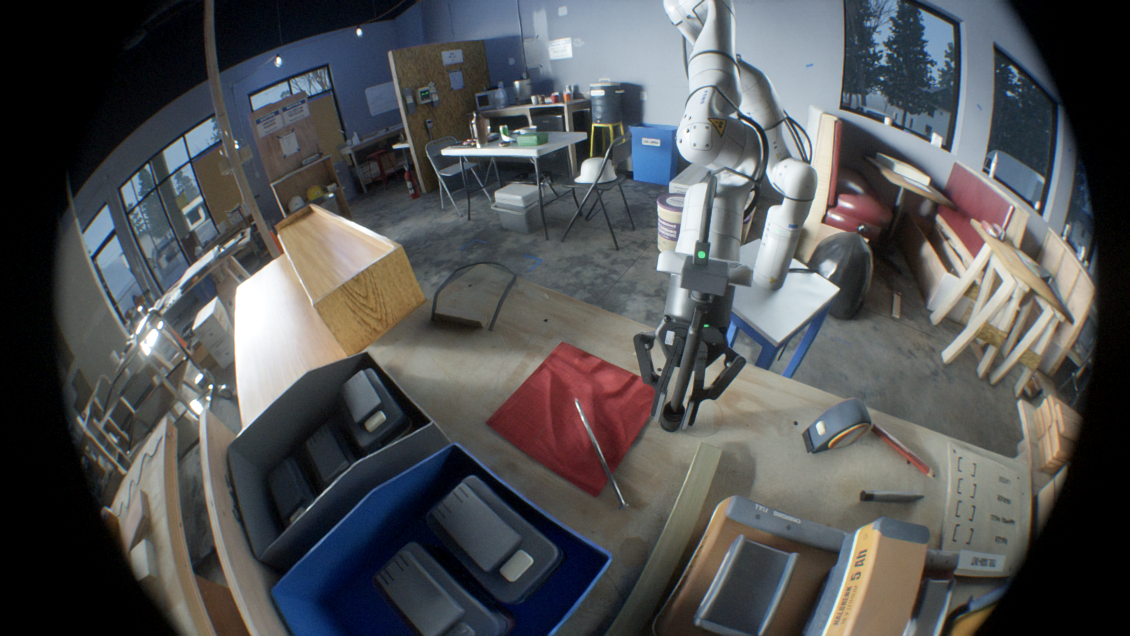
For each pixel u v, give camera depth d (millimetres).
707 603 158
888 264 1808
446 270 2240
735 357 311
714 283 211
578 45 3021
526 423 389
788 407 355
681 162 3263
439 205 3431
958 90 891
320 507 208
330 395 387
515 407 410
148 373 740
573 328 525
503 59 3662
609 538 267
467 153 2315
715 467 304
